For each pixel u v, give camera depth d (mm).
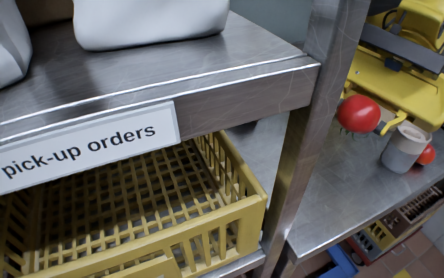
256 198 302
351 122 331
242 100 170
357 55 377
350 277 1013
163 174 546
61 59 189
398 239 986
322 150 591
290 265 494
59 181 546
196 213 488
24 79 165
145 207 498
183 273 372
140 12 180
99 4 164
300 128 229
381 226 956
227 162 410
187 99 151
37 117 131
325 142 612
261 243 434
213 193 510
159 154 589
